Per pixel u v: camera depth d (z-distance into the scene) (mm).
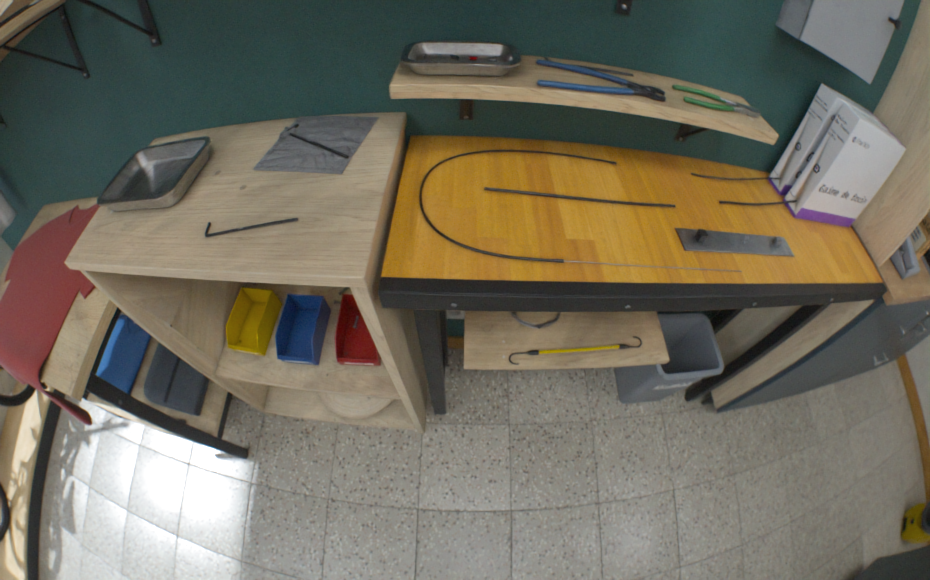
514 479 1037
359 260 383
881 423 939
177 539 774
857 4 233
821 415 1057
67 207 675
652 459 1054
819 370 799
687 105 433
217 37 439
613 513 948
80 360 409
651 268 448
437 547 894
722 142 587
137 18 368
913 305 476
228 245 393
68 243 578
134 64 437
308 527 900
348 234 406
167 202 424
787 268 454
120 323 1031
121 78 451
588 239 476
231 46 457
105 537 669
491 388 1236
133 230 409
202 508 873
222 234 404
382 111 583
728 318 997
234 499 919
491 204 513
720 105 433
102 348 490
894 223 409
